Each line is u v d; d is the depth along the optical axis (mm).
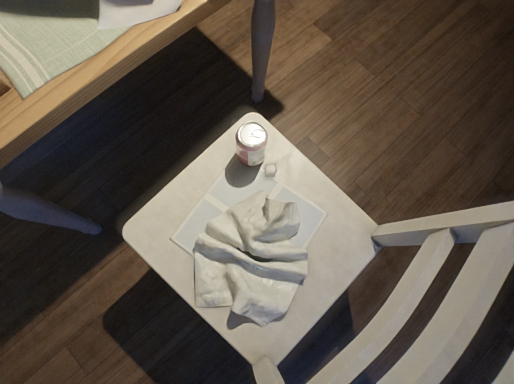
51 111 441
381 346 406
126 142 1231
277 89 1301
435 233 476
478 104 1302
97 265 1110
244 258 637
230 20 1390
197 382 1018
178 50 1344
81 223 990
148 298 1084
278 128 1255
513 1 1457
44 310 1066
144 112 1266
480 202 1191
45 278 1094
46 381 1008
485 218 387
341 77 1321
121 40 469
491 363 1043
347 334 1064
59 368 1020
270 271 669
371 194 1192
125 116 1260
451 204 1187
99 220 1151
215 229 661
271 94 1294
